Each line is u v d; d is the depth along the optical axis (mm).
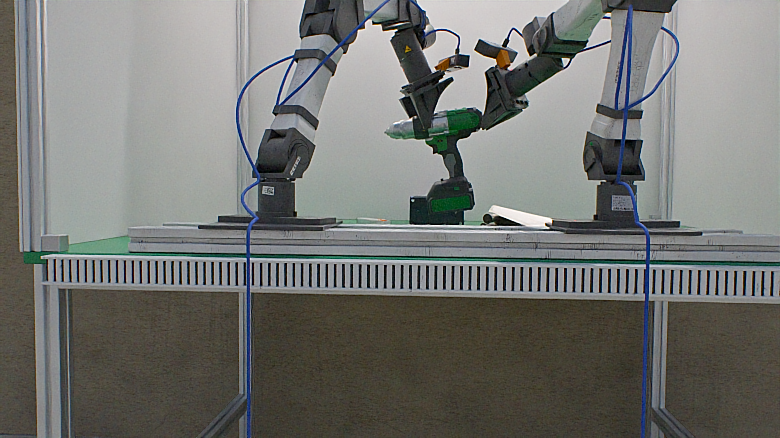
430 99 1379
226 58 1949
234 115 2030
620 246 958
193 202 1703
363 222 1676
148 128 1438
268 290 994
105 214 1259
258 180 1051
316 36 1133
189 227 1027
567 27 1130
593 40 1984
